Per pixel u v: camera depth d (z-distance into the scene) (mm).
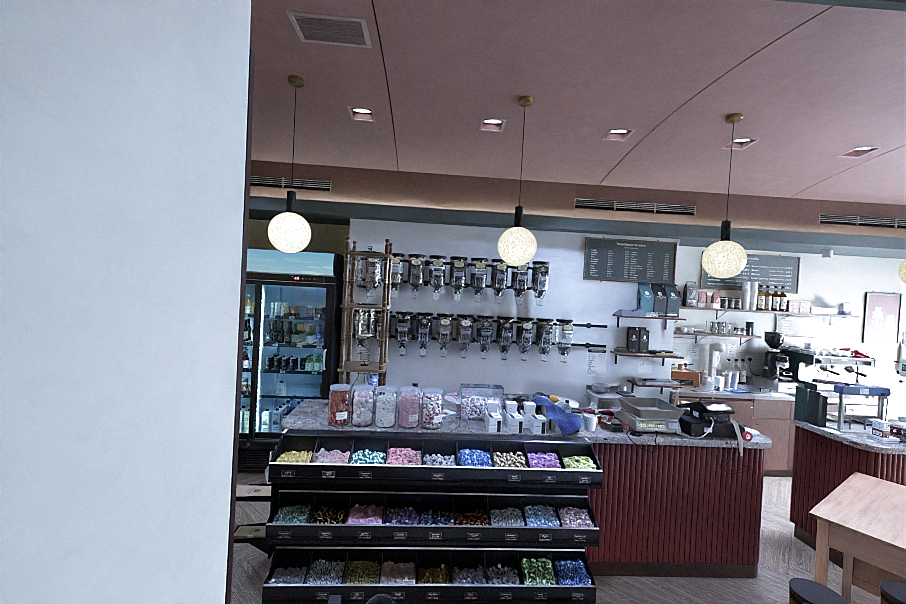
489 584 2383
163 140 286
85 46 220
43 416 206
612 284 4279
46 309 205
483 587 2373
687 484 2756
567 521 2450
